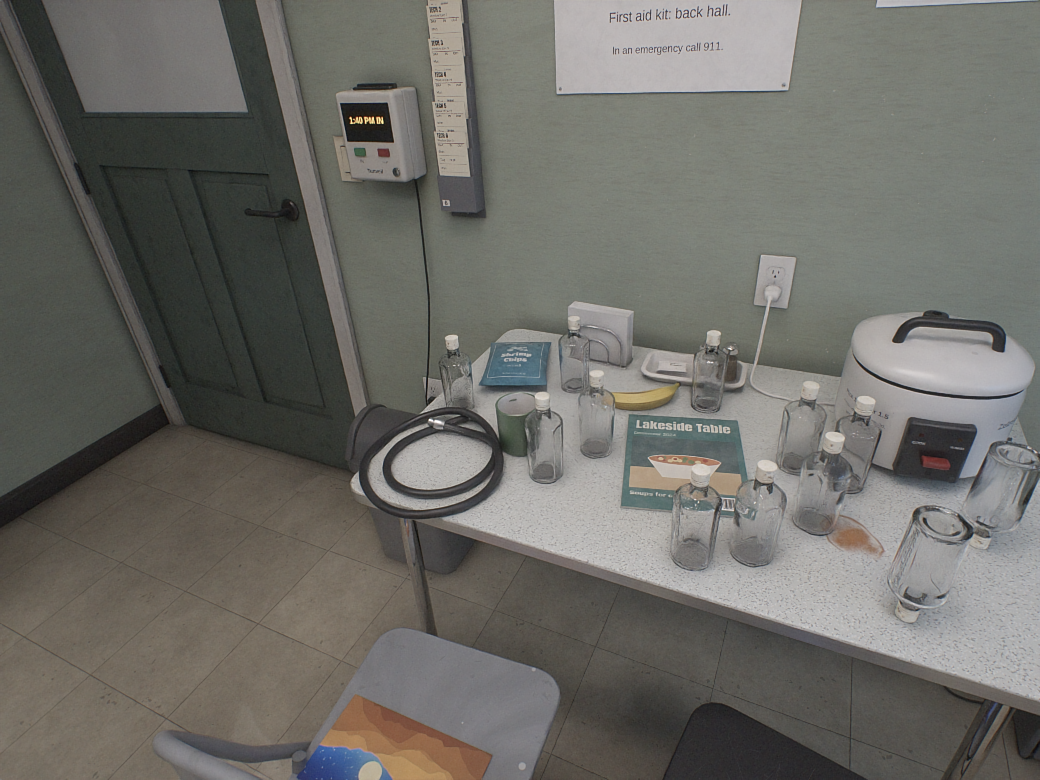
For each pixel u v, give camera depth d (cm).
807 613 82.4
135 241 222.4
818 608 83.0
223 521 215.1
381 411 179.0
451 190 148.7
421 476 112.3
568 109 132.0
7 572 200.3
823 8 105.3
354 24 143.5
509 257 156.6
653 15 116.3
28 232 211.8
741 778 91.9
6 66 198.1
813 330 132.9
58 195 218.1
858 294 125.4
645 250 140.2
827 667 154.9
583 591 179.7
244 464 242.9
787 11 107.3
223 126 176.0
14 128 203.0
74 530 215.8
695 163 126.4
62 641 175.7
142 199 208.1
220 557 200.3
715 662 157.9
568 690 153.8
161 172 198.5
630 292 147.0
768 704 147.7
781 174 120.6
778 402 125.8
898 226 116.4
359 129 145.1
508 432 112.7
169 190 200.9
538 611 174.7
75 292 228.8
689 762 94.2
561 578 184.4
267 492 227.2
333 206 173.1
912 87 105.4
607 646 163.7
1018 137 102.6
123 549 206.2
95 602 187.3
